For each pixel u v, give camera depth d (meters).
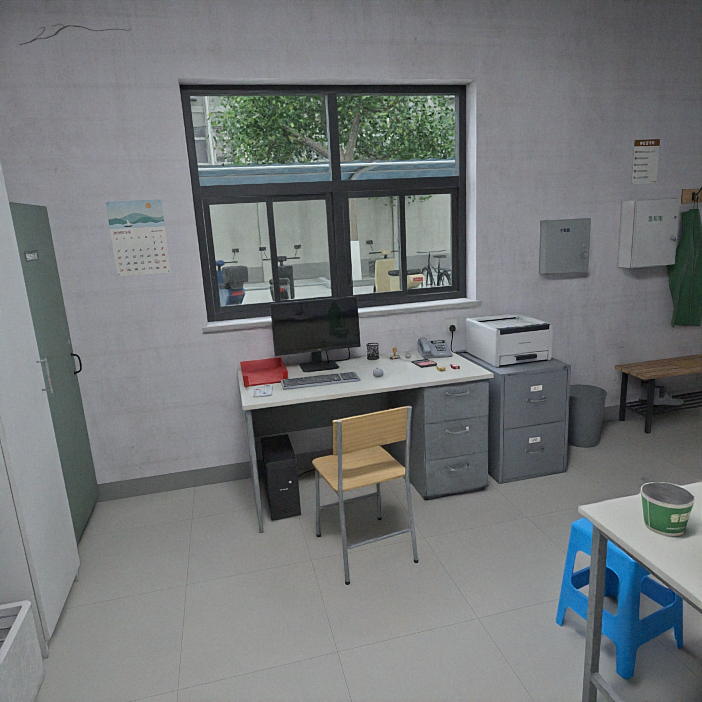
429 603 2.294
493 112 3.381
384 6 3.089
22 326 2.169
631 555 1.455
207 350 3.277
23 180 2.847
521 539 2.704
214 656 2.075
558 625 2.134
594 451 3.628
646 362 4.053
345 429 2.316
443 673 1.940
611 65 3.503
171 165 3.003
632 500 1.628
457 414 3.007
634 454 3.553
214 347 3.283
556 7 3.331
